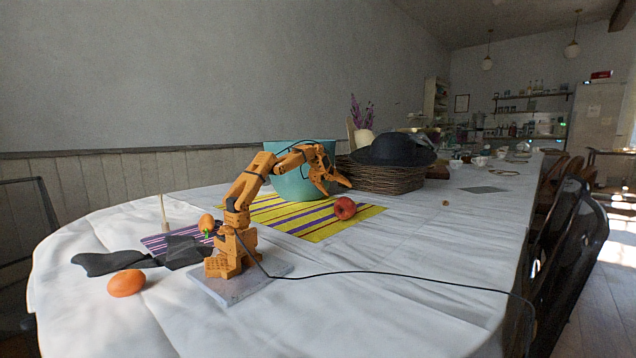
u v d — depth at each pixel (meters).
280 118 2.548
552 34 5.024
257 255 0.519
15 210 1.298
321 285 0.463
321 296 0.432
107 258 0.521
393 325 0.365
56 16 1.351
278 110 2.518
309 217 0.836
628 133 4.692
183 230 0.726
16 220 1.305
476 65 5.920
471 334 0.346
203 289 0.449
